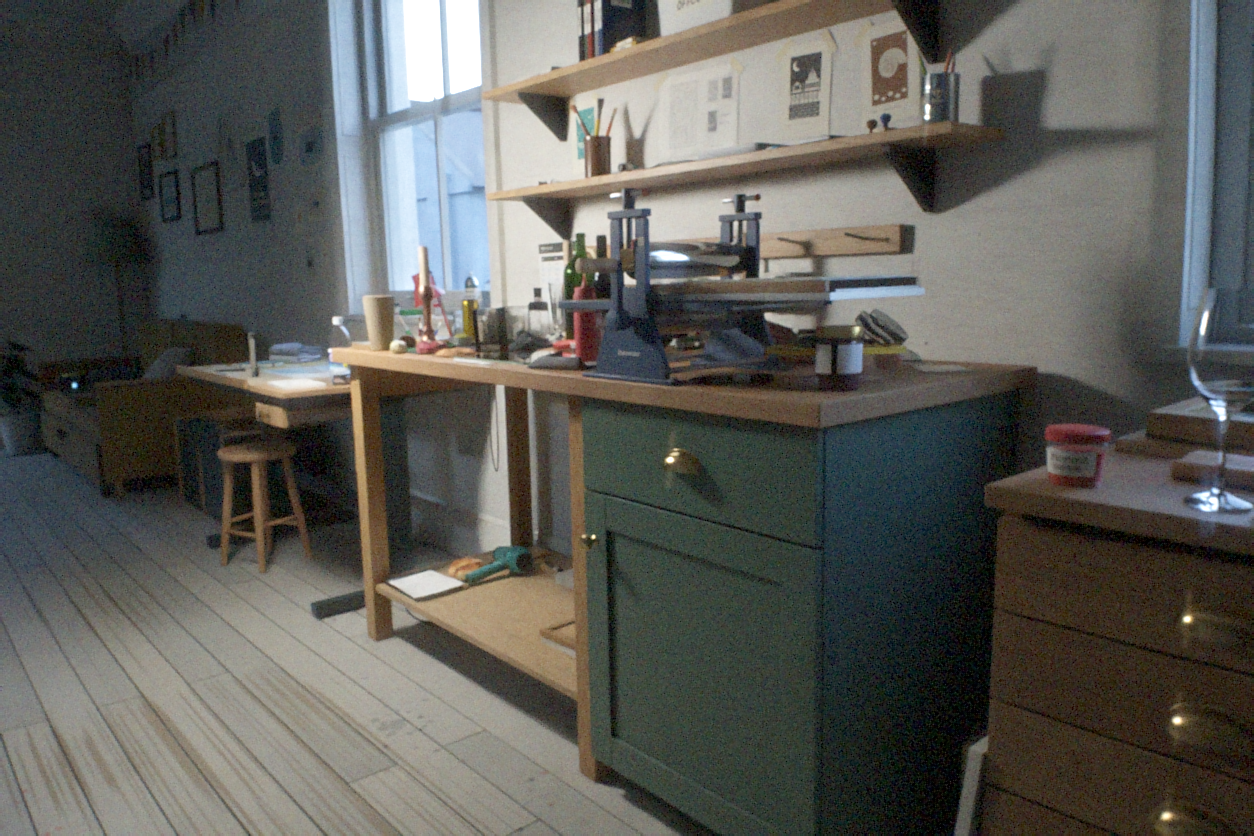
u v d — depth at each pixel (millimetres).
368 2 4096
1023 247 1843
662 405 1662
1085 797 1066
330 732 2294
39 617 3112
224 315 5634
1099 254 1733
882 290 1497
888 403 1507
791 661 1527
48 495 4964
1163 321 1646
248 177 5047
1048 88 1767
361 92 4176
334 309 4399
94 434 4829
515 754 2167
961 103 1906
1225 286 1682
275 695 2506
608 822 1891
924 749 1736
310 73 4288
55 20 6217
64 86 6442
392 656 2746
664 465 1673
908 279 1584
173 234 6257
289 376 3345
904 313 2063
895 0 1824
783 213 2287
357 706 2430
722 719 1683
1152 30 1586
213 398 5007
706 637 1689
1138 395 1710
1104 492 1053
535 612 2565
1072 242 1769
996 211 1876
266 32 4635
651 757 1855
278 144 4670
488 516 3532
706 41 2228
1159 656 986
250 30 4797
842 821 1584
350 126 4160
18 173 6320
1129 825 1028
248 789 2038
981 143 1883
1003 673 1131
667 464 1664
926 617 1691
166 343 5832
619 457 1808
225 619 3081
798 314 2286
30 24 6162
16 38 6176
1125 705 1020
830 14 2017
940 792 1794
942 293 1988
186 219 5995
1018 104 1816
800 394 1493
